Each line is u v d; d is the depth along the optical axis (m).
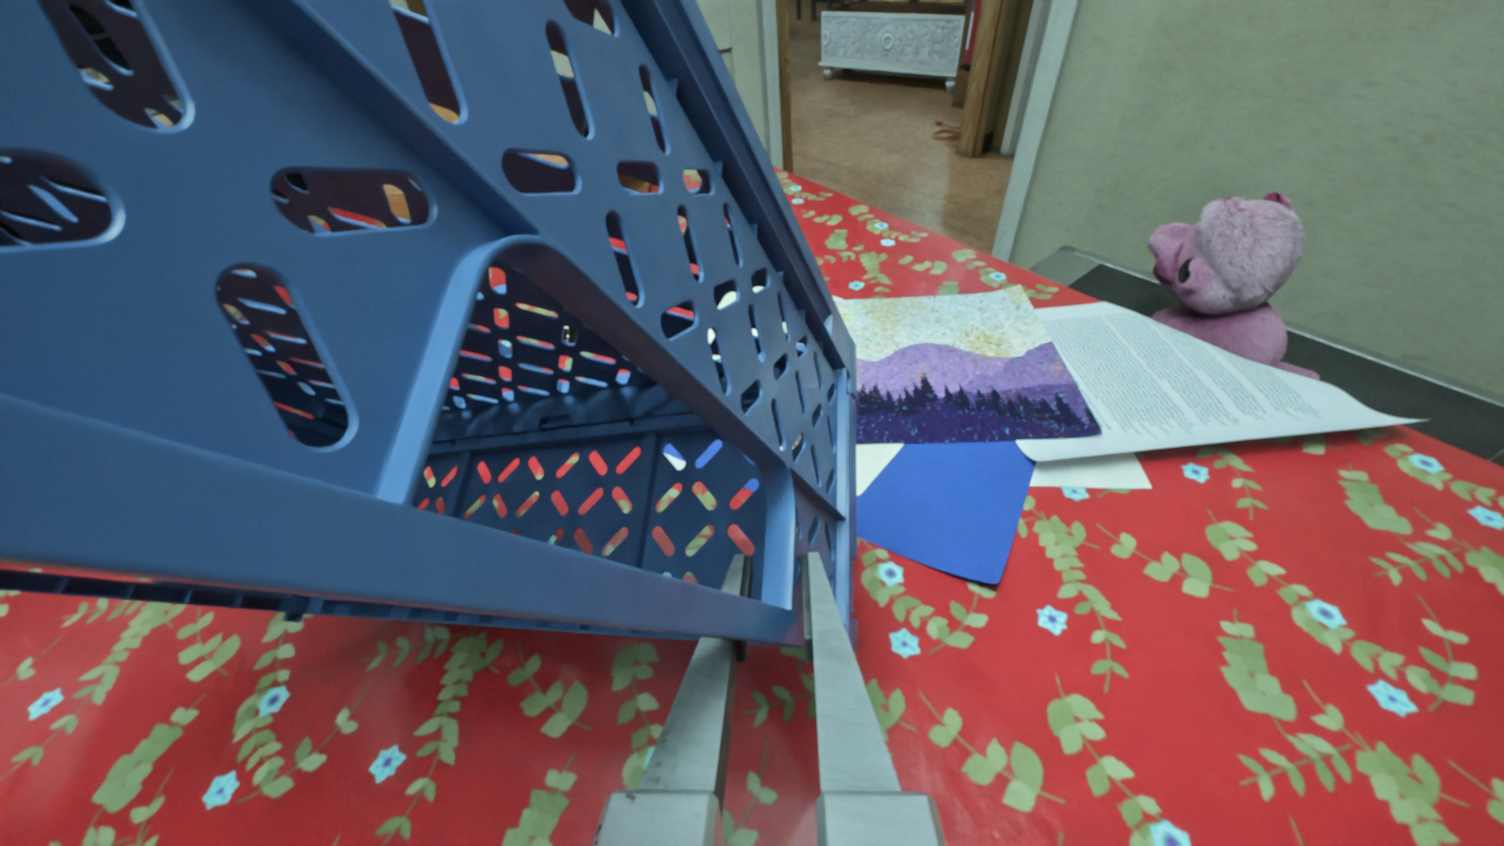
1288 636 0.315
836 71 4.542
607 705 0.319
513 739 0.311
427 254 0.056
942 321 0.554
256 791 0.303
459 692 0.332
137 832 0.293
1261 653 0.310
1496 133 0.715
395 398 0.052
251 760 0.314
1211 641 0.317
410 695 0.333
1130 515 0.380
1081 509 0.386
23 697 0.353
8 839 0.296
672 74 0.112
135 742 0.327
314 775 0.306
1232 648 0.313
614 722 0.312
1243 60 0.875
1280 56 0.840
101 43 0.886
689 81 0.113
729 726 0.113
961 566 0.358
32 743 0.332
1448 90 0.730
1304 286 0.943
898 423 0.457
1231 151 0.938
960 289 0.595
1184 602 0.334
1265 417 0.430
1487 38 0.688
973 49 2.834
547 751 0.305
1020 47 2.691
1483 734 0.274
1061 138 1.150
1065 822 0.264
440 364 0.054
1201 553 0.355
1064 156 1.162
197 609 0.389
